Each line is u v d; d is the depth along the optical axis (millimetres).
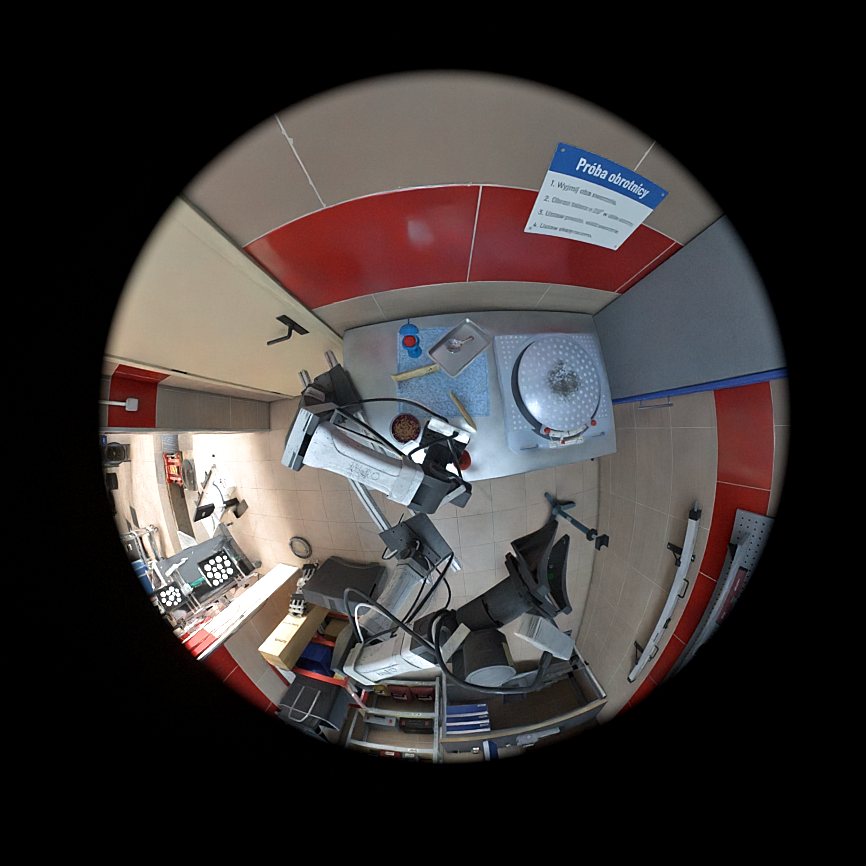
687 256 232
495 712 937
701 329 270
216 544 1156
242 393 1135
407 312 657
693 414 640
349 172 171
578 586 1459
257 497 1512
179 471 1538
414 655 172
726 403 439
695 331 290
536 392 614
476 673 112
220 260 220
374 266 412
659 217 191
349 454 260
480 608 195
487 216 298
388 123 107
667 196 135
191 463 1544
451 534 1505
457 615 203
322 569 1290
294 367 943
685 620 385
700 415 595
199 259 184
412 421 564
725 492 419
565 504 1495
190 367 545
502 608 183
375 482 277
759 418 270
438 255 408
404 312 654
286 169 126
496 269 470
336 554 1488
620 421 1251
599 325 692
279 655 580
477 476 648
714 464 504
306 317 533
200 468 1521
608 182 166
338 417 612
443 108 92
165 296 194
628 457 1174
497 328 677
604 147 106
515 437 633
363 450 281
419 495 311
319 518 1508
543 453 652
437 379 662
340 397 626
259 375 916
